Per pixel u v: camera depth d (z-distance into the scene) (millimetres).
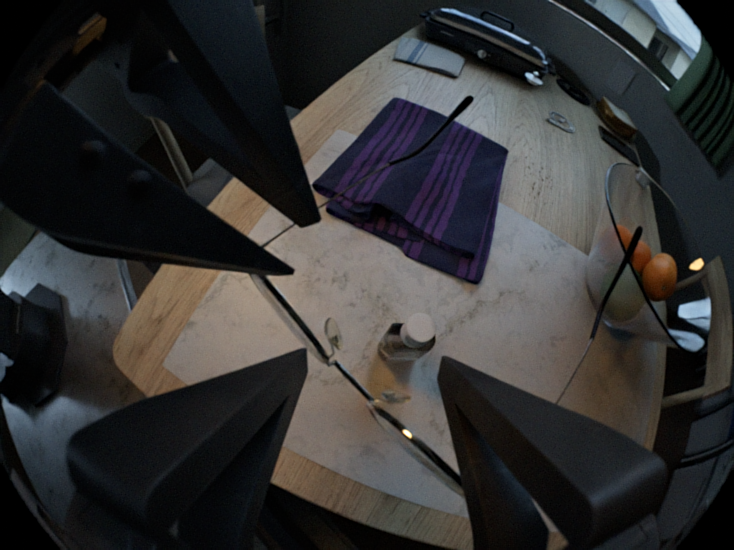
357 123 458
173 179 1205
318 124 447
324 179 380
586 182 496
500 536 50
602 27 550
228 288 320
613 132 646
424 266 363
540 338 343
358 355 310
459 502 254
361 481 257
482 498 59
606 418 306
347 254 356
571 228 432
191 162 1256
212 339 295
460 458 75
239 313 311
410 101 506
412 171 391
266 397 67
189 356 283
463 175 425
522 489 60
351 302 333
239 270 74
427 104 509
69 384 287
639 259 344
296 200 77
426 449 78
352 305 332
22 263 335
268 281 100
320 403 285
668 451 912
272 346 302
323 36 1016
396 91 515
